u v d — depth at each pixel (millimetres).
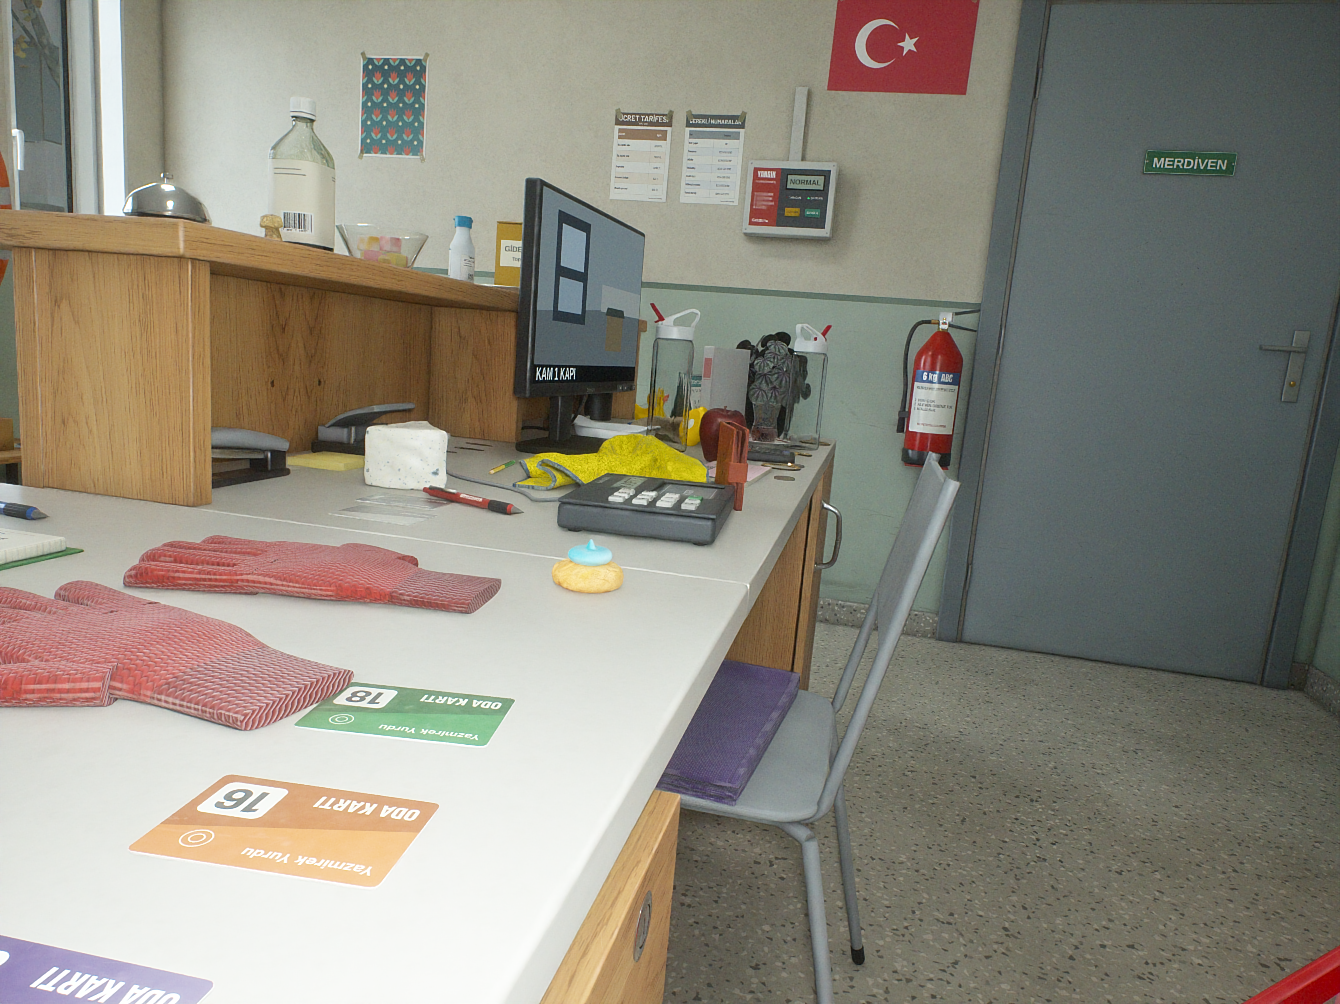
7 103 2913
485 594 578
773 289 3089
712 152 3066
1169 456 2869
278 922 256
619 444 1232
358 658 465
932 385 2855
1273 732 2501
